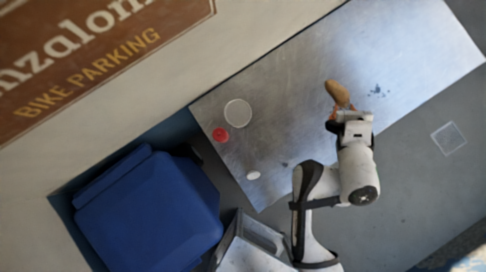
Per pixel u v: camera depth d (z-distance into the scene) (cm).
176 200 110.9
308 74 116.0
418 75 116.0
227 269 128.3
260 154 114.3
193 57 77.4
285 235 190.5
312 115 115.1
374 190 61.0
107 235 109.9
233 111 103.8
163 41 59.6
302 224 66.3
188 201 111.5
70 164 97.0
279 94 115.6
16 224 94.7
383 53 116.5
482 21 205.2
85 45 46.2
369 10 117.5
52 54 43.5
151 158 112.6
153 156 112.7
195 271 195.8
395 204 198.2
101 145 98.4
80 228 111.7
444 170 199.5
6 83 43.3
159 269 109.6
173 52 67.7
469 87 202.6
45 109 56.2
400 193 198.6
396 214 197.8
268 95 115.6
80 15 39.9
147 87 77.2
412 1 117.7
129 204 110.5
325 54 116.5
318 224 197.5
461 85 202.7
